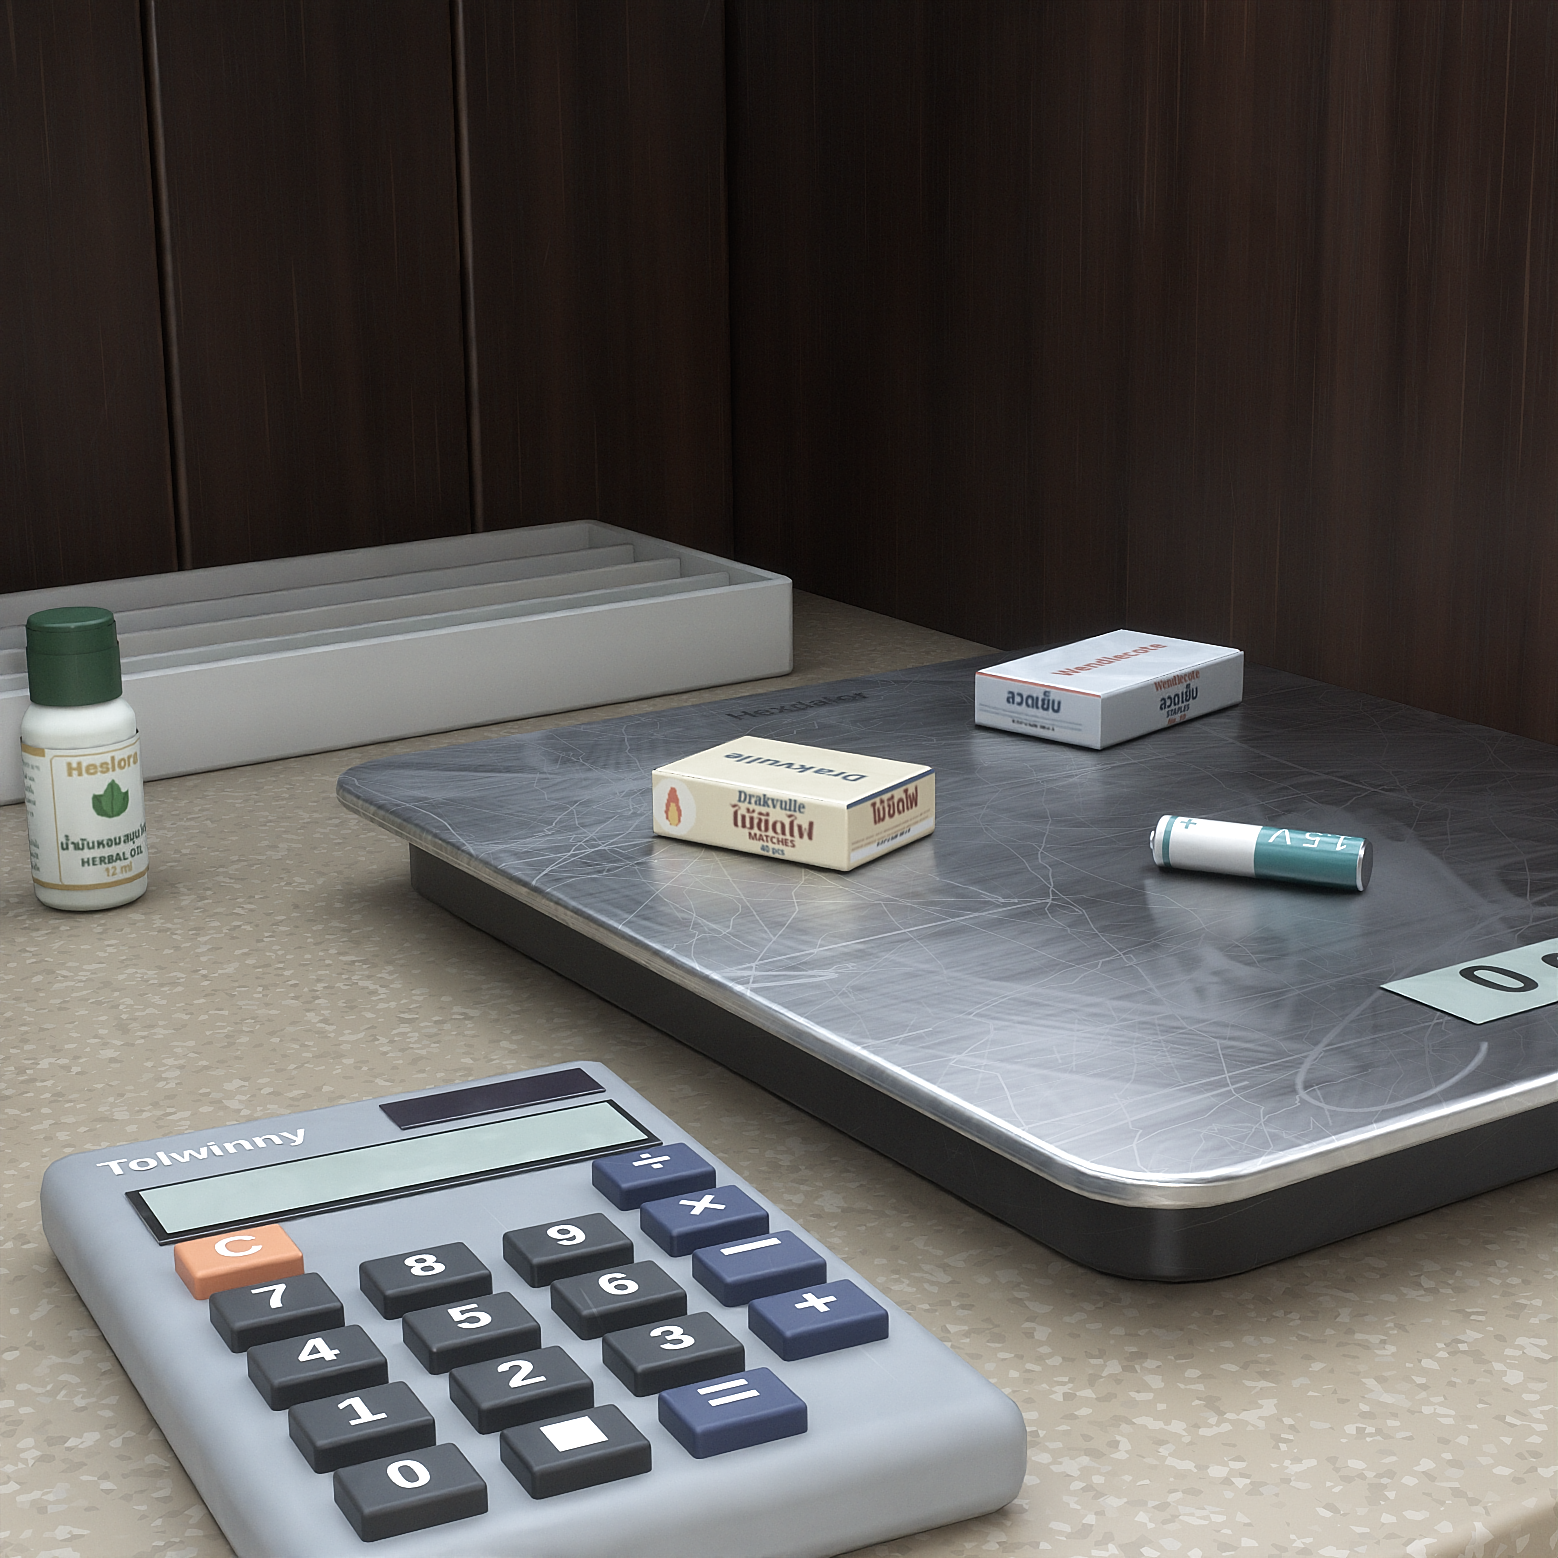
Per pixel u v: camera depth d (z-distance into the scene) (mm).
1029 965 538
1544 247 709
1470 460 741
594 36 967
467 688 826
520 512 991
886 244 938
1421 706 769
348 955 640
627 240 991
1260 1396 438
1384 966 535
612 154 980
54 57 870
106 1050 585
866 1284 437
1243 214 796
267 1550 374
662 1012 577
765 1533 384
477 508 983
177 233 903
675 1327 413
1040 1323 463
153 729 775
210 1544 401
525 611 867
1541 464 721
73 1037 593
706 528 1034
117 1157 486
